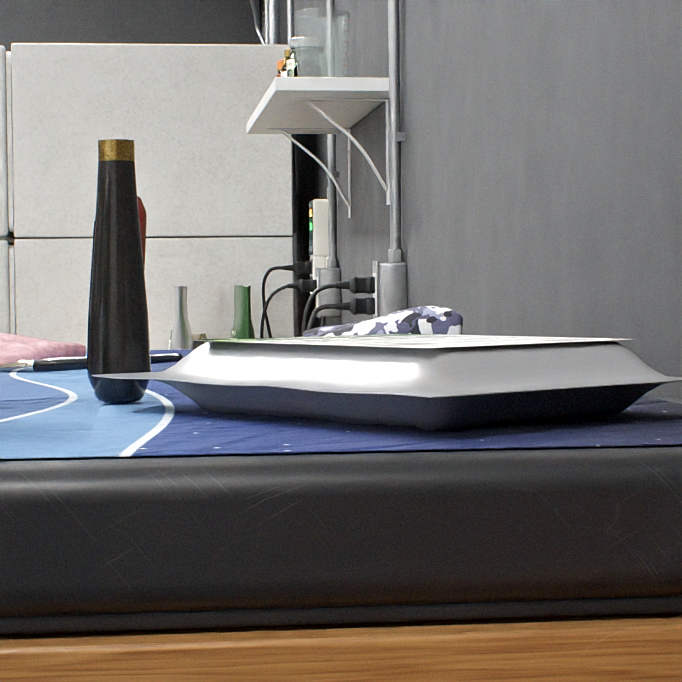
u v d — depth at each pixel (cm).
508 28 194.1
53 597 65.2
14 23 592.8
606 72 153.5
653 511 67.7
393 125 271.8
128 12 597.1
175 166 391.2
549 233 175.8
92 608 65.8
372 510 66.4
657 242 139.0
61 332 389.5
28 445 73.1
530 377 78.1
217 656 65.3
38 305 388.7
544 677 66.8
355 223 336.2
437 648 66.3
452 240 231.0
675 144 133.9
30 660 64.5
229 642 65.4
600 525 67.5
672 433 75.8
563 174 169.7
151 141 390.4
